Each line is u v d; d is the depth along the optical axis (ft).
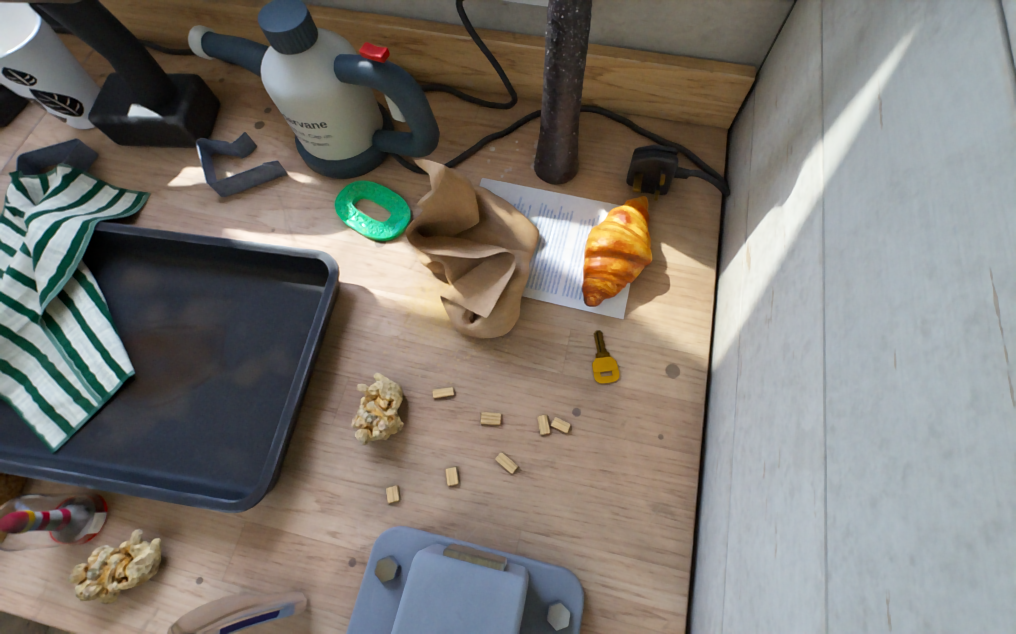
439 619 0.980
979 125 0.586
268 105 1.836
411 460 1.330
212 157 1.748
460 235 1.581
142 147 1.775
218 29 1.840
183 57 1.945
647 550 1.230
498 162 1.705
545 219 1.608
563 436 1.343
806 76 1.157
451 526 1.264
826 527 0.735
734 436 1.152
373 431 1.282
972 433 0.510
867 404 0.690
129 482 1.220
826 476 0.762
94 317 1.465
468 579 1.013
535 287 1.515
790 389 0.924
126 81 1.546
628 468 1.306
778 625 0.803
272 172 1.675
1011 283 0.500
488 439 1.345
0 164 1.763
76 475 1.228
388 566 1.168
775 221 1.168
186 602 1.214
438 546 1.165
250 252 1.480
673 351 1.427
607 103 1.745
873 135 0.815
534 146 1.726
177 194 1.690
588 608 1.186
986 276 0.532
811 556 0.750
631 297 1.496
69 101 1.680
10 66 1.495
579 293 1.503
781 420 0.935
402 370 1.427
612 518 1.261
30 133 1.821
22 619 3.788
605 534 1.247
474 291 1.393
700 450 1.322
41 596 1.228
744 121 1.611
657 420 1.353
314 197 1.670
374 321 1.489
